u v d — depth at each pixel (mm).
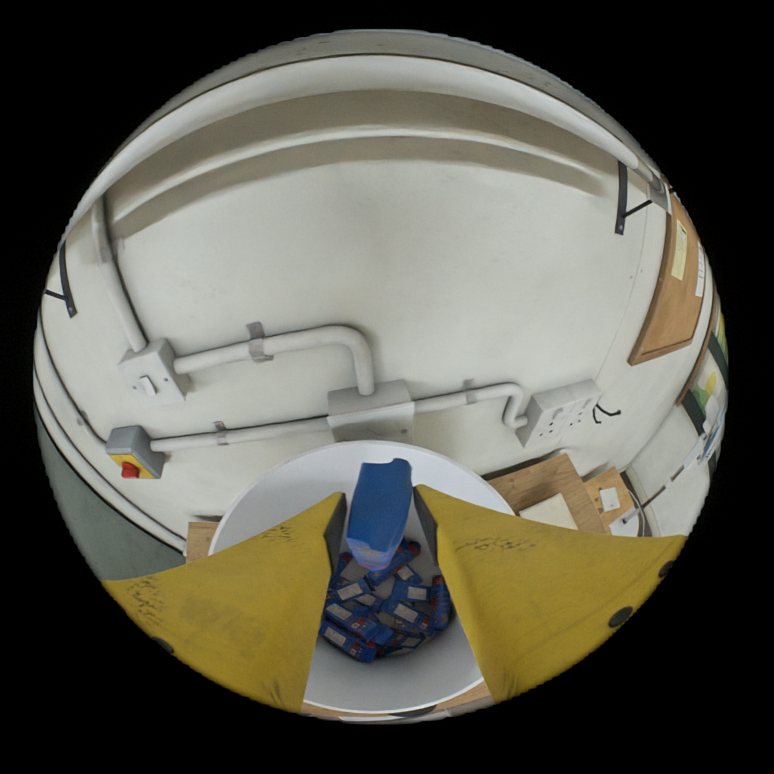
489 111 165
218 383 324
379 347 336
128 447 303
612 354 444
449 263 279
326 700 103
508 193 230
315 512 88
